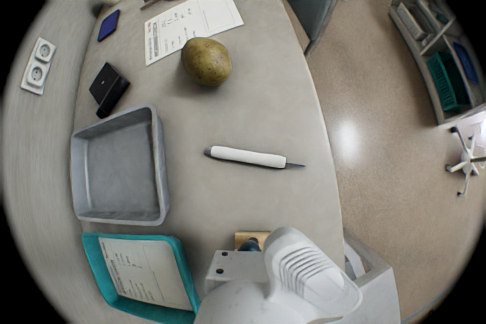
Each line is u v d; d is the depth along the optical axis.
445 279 0.647
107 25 0.381
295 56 0.291
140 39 0.354
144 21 0.362
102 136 0.335
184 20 0.335
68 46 0.330
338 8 1.045
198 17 0.330
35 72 0.220
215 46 0.245
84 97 0.369
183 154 0.303
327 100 0.999
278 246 0.093
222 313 0.079
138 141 0.318
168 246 0.281
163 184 0.277
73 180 0.298
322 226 0.258
